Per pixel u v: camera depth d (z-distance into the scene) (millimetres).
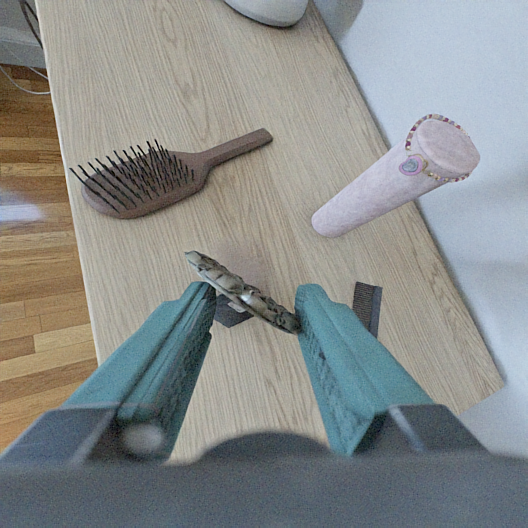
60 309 742
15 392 656
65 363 707
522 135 206
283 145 258
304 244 228
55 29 214
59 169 864
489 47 211
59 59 206
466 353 251
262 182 235
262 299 86
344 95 320
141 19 249
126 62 227
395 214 281
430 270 271
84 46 218
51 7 219
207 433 159
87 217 176
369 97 342
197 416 160
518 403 264
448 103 251
